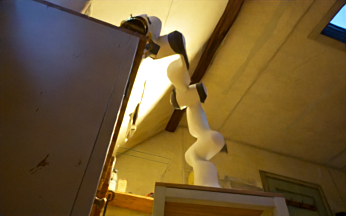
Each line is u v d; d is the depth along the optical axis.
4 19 0.499
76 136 0.376
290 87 2.820
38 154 0.337
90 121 0.403
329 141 3.433
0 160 0.316
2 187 0.296
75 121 0.393
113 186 2.232
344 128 3.248
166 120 3.000
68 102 0.414
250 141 3.492
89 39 0.551
